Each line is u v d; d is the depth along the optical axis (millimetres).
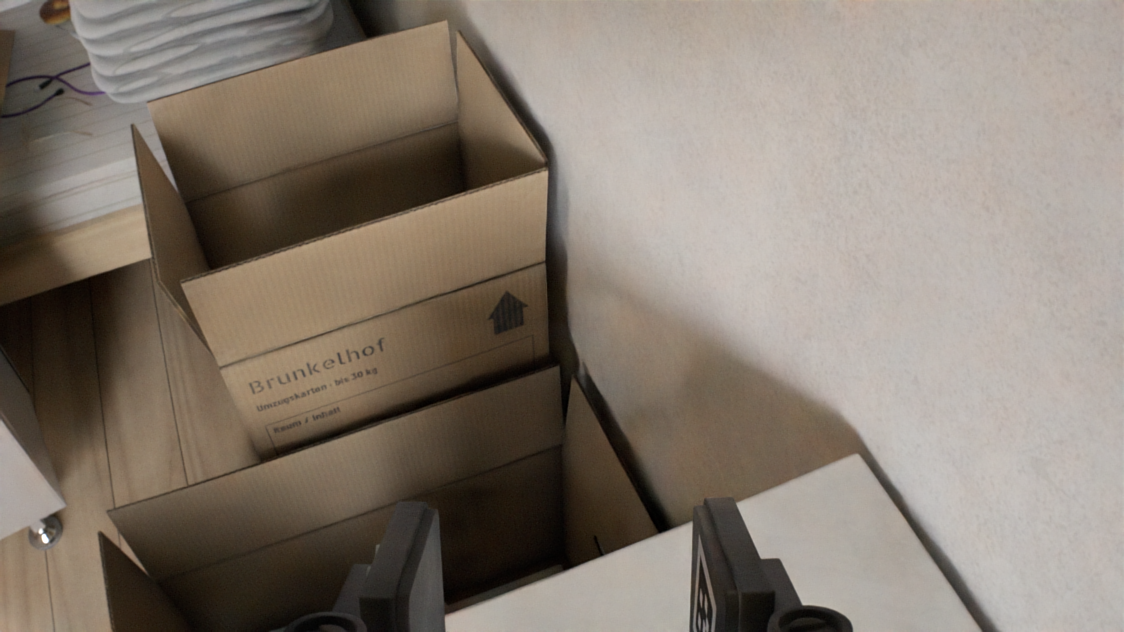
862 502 588
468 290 1129
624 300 1031
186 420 1793
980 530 533
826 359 654
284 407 1137
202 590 1266
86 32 1586
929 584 548
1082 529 445
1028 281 438
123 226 1731
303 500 1217
